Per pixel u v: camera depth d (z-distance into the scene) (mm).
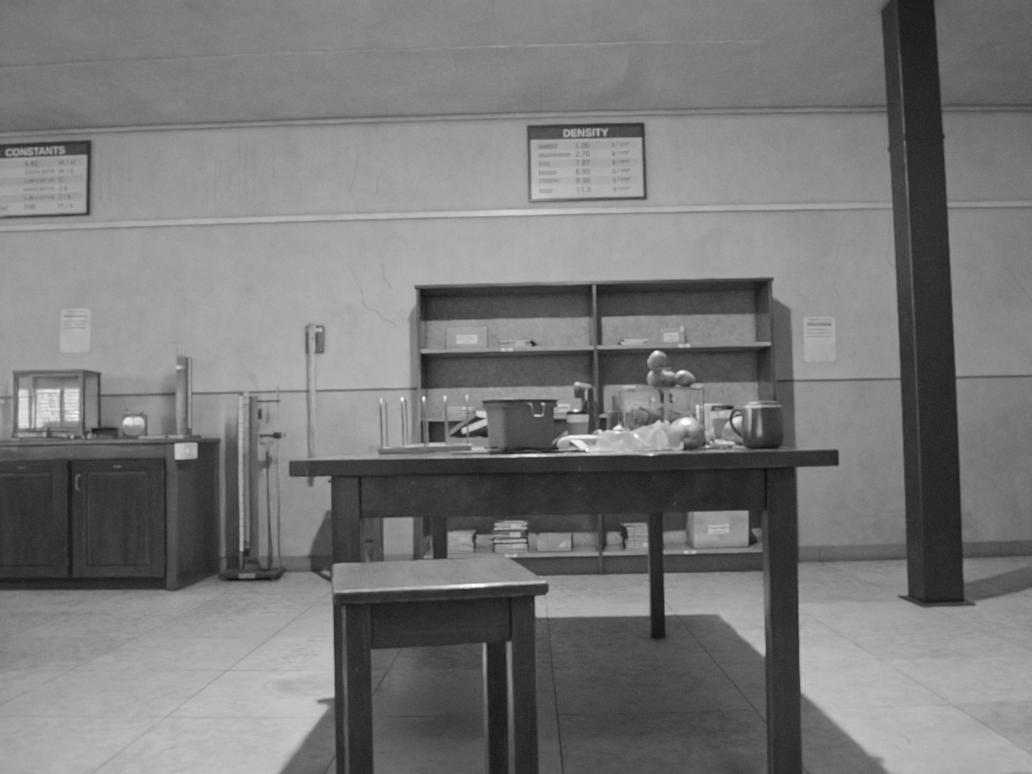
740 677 3219
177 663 3576
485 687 1657
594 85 5792
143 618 4528
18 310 6288
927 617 4155
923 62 4584
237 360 6240
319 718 2835
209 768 2396
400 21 4841
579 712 2853
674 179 6244
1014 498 6091
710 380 6157
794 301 6186
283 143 6310
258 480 6196
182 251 6286
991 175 6203
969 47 5248
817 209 6207
